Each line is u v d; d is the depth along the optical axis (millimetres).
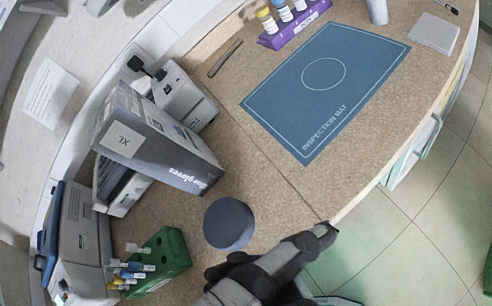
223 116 428
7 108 320
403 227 785
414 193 820
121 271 259
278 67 403
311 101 321
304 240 129
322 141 280
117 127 206
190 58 586
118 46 466
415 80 235
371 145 241
